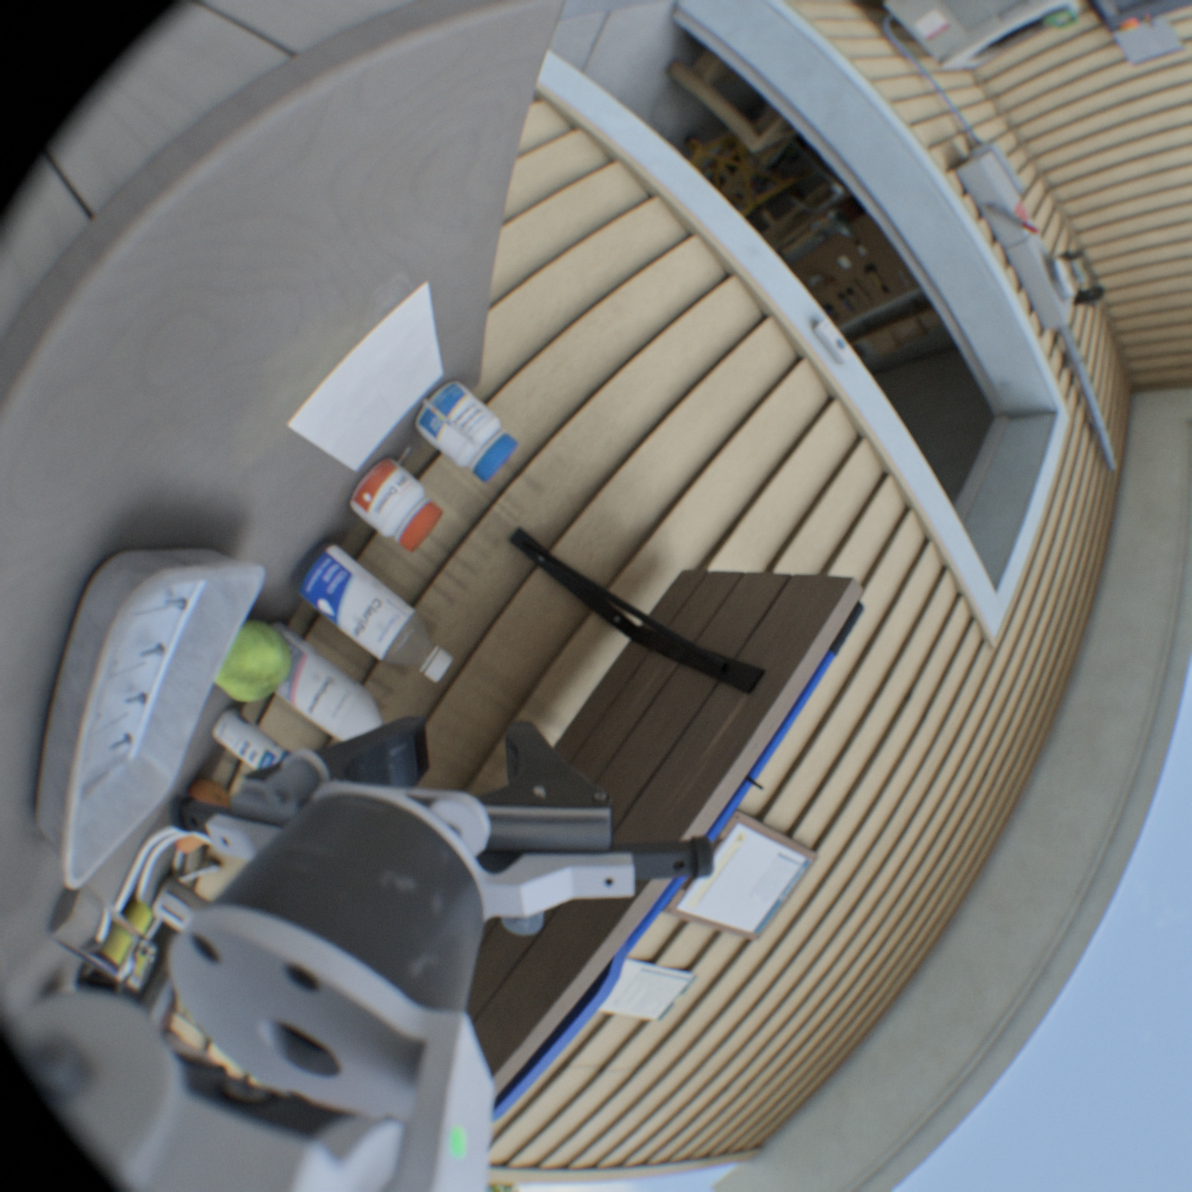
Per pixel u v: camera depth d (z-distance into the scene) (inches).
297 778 3.58
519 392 21.86
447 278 9.08
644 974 30.07
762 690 15.09
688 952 32.40
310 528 12.84
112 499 3.15
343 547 18.75
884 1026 51.19
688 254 25.13
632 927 12.80
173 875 10.87
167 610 6.09
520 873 3.93
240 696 10.53
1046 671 58.59
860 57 30.46
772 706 14.33
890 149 35.88
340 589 14.73
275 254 3.60
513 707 24.38
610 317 23.57
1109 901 41.92
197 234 2.04
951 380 127.91
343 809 2.94
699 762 14.99
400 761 6.15
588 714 23.83
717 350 27.63
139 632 5.24
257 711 16.87
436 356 12.67
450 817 3.68
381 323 8.09
